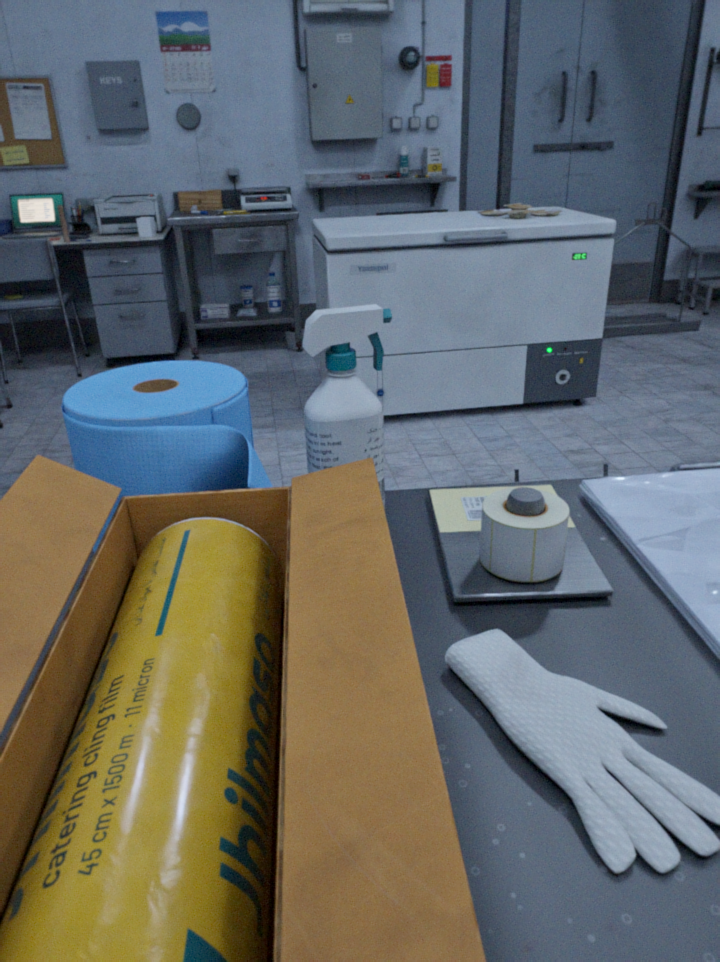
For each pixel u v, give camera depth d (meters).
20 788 0.389
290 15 4.352
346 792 0.326
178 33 4.301
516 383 3.463
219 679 0.454
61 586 0.488
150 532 0.647
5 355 4.785
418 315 3.247
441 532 0.829
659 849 0.466
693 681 0.616
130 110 4.355
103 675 0.471
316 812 0.320
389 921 0.270
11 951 0.309
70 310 4.878
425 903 0.273
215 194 4.481
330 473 0.625
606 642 0.665
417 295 3.208
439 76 4.615
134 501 0.633
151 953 0.299
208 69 4.402
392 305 3.210
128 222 4.295
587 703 0.572
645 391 3.759
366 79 4.416
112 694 0.441
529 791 0.520
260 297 5.033
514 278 3.242
